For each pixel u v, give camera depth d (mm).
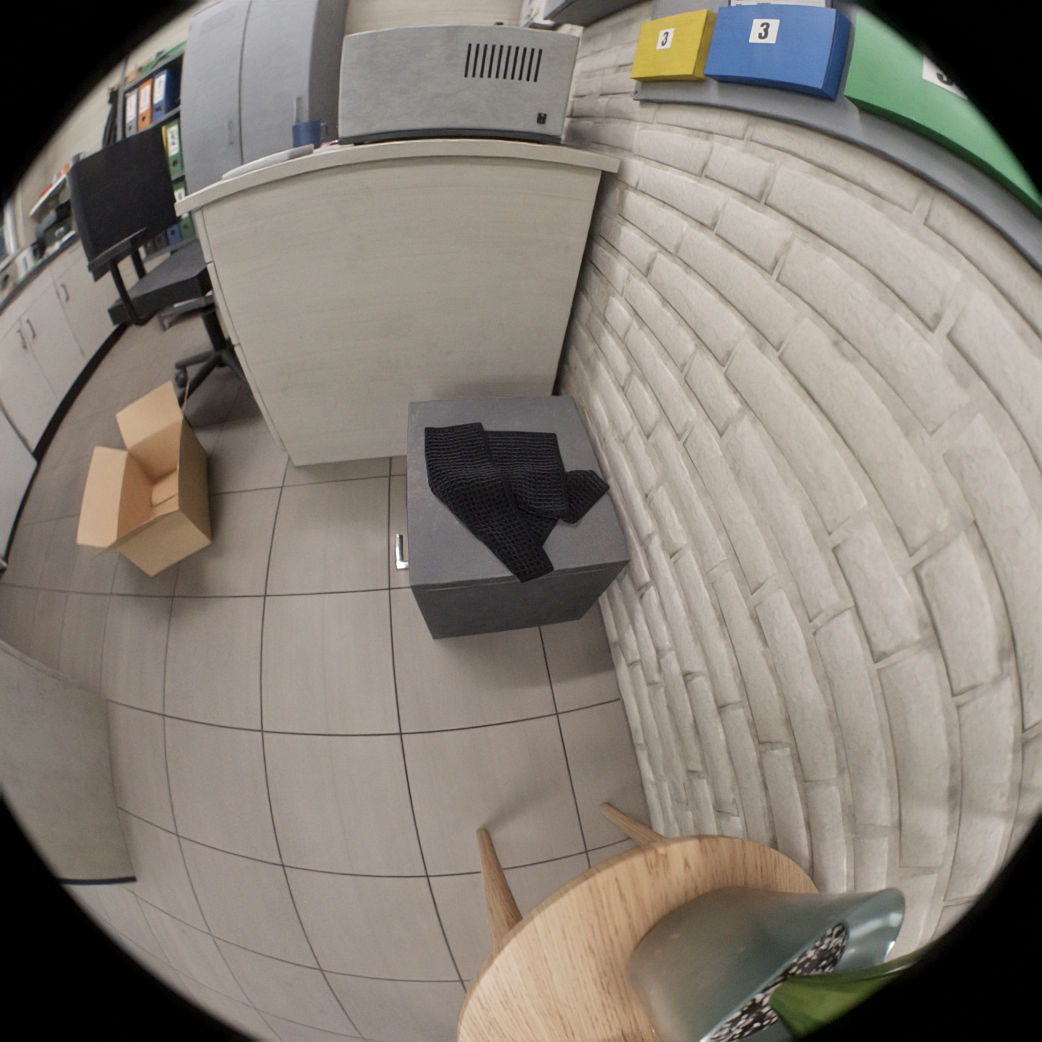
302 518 817
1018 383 62
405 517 859
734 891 130
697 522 442
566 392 889
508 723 641
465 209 483
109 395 973
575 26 358
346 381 725
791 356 263
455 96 328
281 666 624
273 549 761
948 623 127
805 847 197
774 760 281
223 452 889
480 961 323
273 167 309
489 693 669
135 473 685
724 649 392
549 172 445
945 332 113
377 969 265
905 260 122
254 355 600
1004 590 82
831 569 246
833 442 237
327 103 763
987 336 78
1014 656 63
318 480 883
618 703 682
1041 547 53
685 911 129
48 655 373
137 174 323
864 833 136
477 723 633
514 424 647
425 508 533
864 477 209
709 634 420
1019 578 70
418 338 682
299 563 755
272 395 695
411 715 623
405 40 213
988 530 100
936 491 144
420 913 384
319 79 589
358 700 621
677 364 445
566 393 890
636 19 208
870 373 188
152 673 520
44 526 571
